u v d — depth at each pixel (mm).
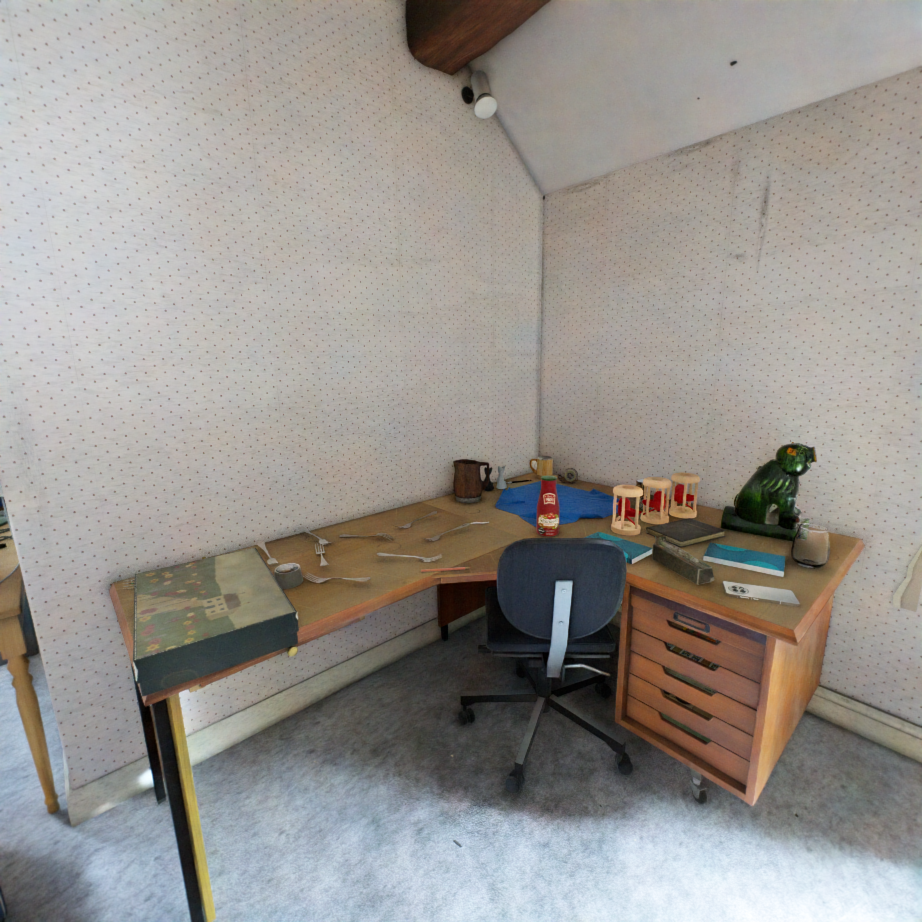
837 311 1548
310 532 1677
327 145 1594
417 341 1957
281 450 1642
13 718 1821
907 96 1357
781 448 1558
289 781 1524
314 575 1380
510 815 1397
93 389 1274
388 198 1774
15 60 1091
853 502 1593
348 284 1718
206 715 1604
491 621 1632
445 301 2024
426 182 1874
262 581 1173
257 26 1406
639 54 1616
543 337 2453
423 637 2216
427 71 1805
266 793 1483
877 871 1228
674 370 1974
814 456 1506
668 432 2034
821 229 1546
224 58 1362
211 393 1468
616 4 1523
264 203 1490
